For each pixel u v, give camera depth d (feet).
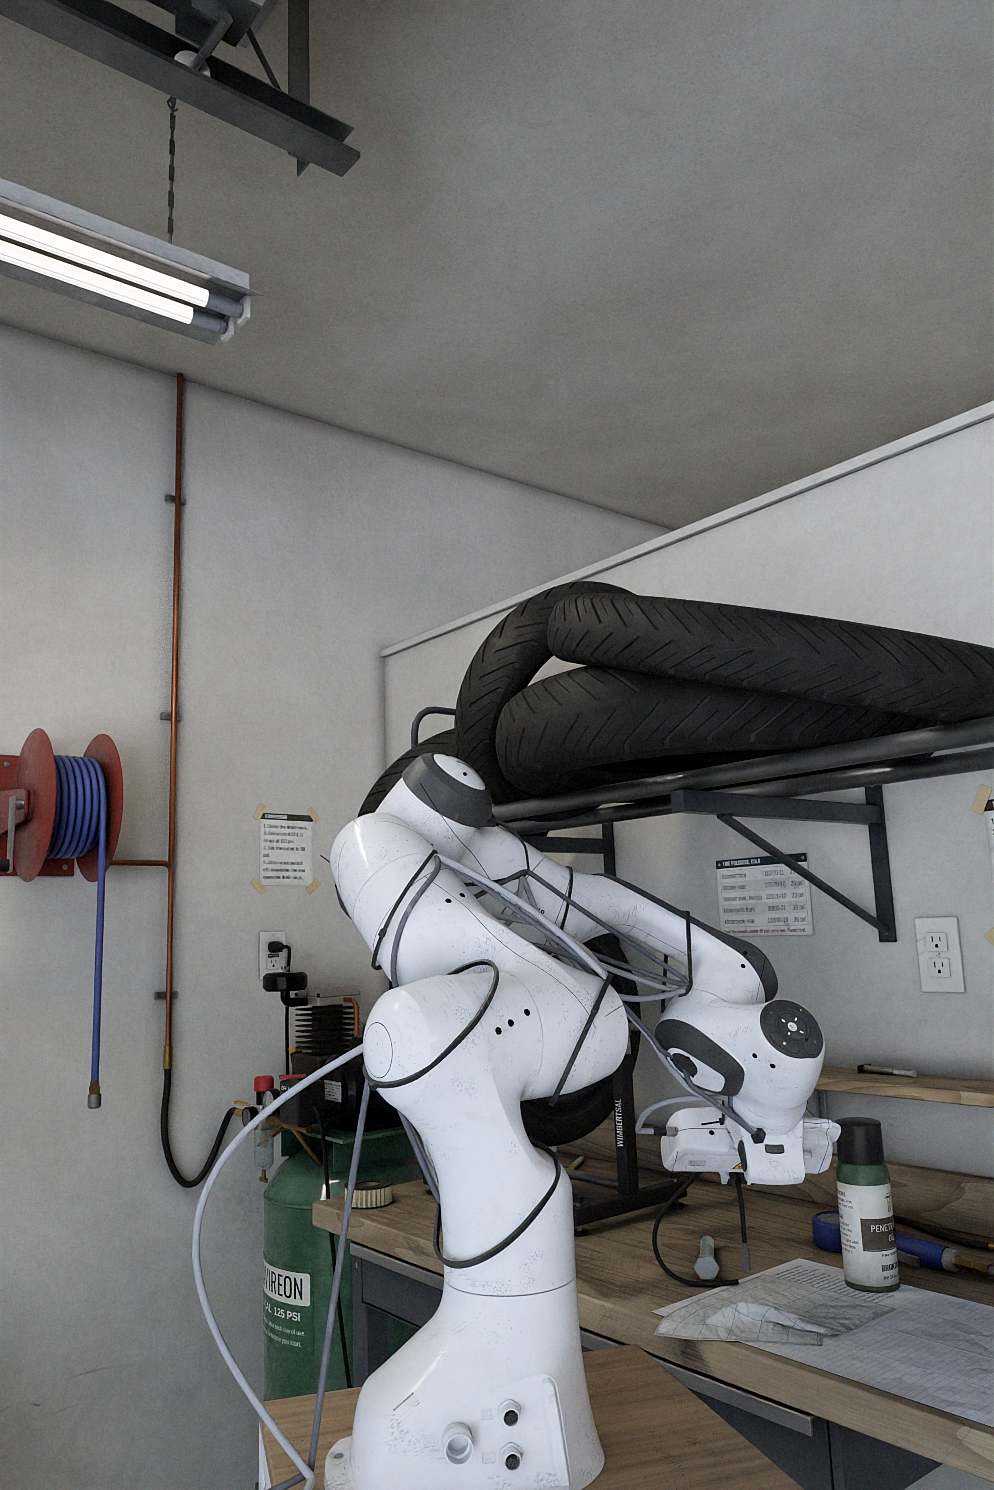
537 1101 5.898
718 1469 2.759
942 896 5.448
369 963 9.188
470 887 3.993
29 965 7.469
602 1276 4.683
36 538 7.963
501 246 7.342
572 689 4.489
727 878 6.510
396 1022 2.755
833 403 9.736
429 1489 2.610
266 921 8.647
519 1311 2.745
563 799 5.410
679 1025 3.854
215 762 8.584
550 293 7.904
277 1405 3.227
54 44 5.573
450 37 5.615
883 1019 5.645
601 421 9.928
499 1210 2.784
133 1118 7.751
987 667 3.793
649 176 6.707
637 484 11.370
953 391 9.590
